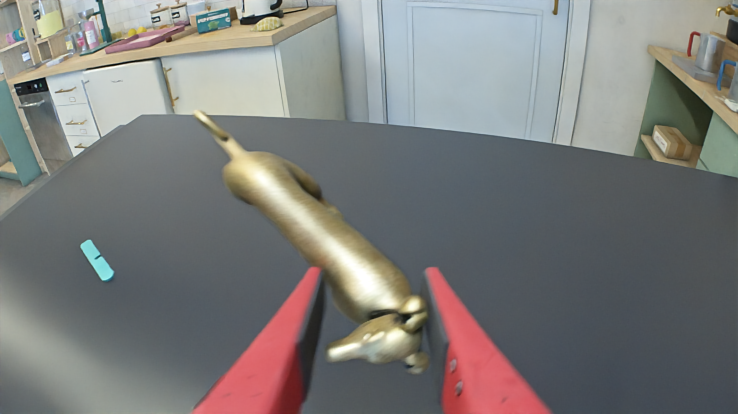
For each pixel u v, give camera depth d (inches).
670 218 17.07
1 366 11.91
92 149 29.03
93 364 12.55
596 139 64.59
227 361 12.92
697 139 54.06
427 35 64.32
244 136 27.35
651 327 12.24
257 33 49.33
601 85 58.83
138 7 75.41
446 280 15.44
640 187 19.45
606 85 58.48
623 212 17.83
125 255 17.75
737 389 9.19
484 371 3.00
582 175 20.74
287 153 24.72
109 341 13.50
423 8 61.69
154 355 13.06
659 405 9.73
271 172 5.37
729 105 29.42
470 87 67.46
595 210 18.15
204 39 51.50
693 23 46.21
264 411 2.56
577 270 15.11
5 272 16.89
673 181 19.71
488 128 70.86
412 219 18.65
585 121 63.51
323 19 61.36
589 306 13.55
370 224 18.56
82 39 69.64
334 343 4.54
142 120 32.79
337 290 5.45
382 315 5.05
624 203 18.40
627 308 13.16
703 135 53.19
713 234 15.68
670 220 16.95
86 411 10.87
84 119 70.42
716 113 31.50
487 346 3.37
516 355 12.35
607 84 58.31
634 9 49.40
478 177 21.14
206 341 13.63
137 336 13.76
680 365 10.68
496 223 17.97
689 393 9.73
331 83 68.67
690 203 17.89
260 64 52.21
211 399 2.62
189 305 15.07
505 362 3.11
